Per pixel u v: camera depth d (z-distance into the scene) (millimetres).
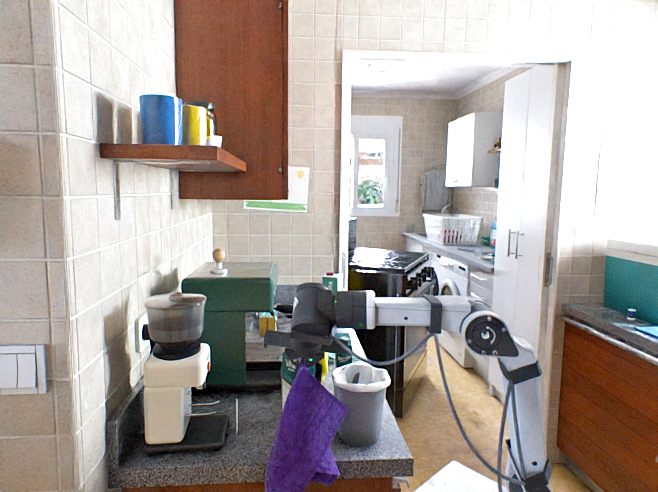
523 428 635
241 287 1159
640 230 2197
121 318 938
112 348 892
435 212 5300
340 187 2058
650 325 1854
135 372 1026
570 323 2135
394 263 2801
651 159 2154
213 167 1152
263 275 1190
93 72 803
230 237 2055
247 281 1160
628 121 2130
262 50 1390
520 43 2051
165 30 1270
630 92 2114
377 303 650
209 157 842
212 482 890
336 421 867
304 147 2033
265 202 2048
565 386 2207
